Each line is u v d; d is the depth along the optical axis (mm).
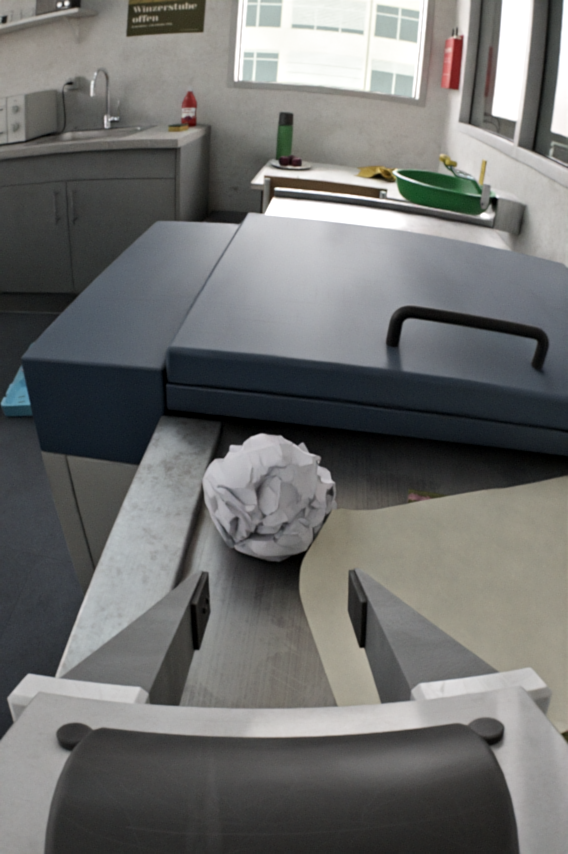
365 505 409
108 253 2351
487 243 1031
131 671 112
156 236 736
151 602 314
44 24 2085
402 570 355
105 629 295
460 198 1266
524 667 291
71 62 2245
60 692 93
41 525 1525
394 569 357
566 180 1018
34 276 2446
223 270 580
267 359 435
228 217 2594
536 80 1184
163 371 454
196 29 2131
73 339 485
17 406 1899
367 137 2426
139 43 2184
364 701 279
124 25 2116
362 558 367
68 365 456
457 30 1840
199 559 359
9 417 1930
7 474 1684
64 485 547
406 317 445
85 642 286
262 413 465
